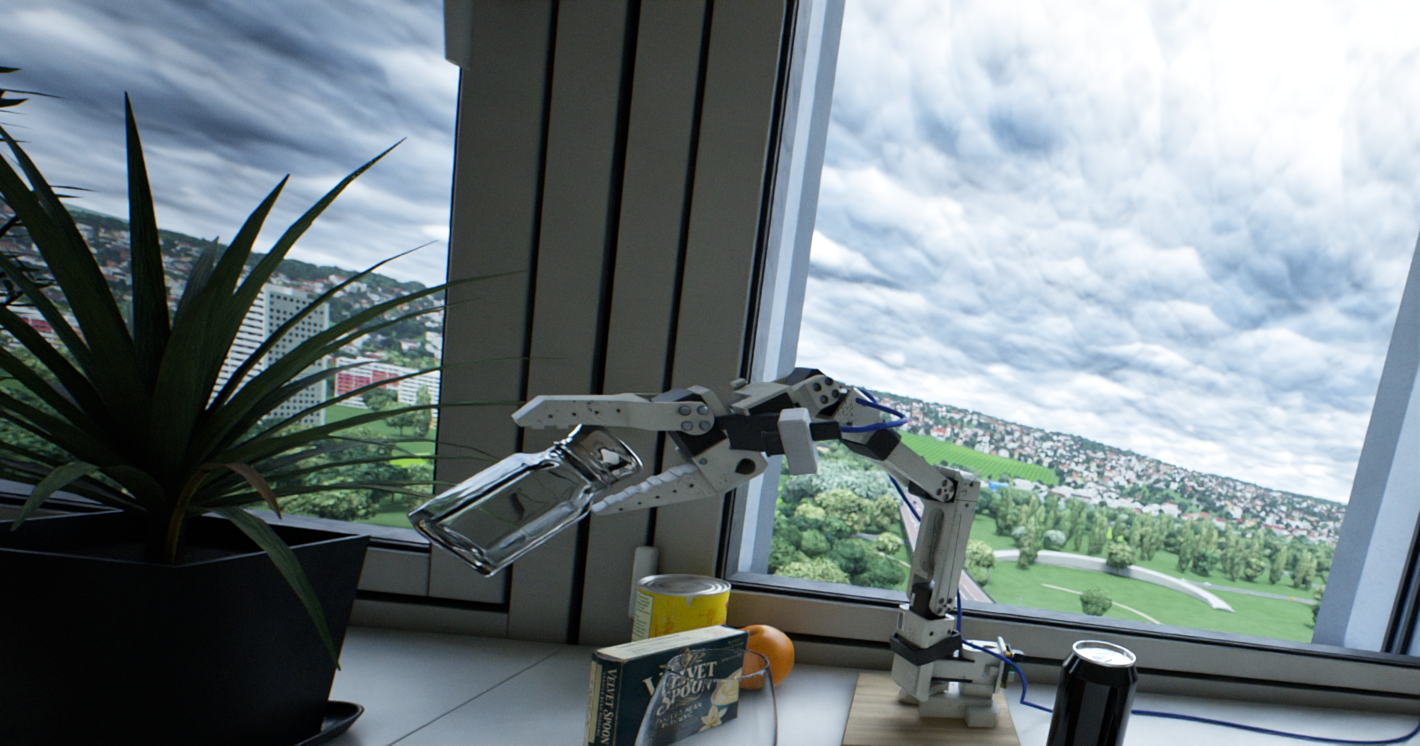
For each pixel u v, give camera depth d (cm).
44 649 30.0
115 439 31.8
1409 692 97.3
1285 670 89.1
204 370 32.4
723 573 65.9
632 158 55.8
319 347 33.3
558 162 54.3
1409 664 97.4
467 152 52.5
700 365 60.4
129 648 30.8
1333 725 85.2
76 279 26.8
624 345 58.2
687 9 54.9
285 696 37.9
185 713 32.6
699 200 57.9
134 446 31.9
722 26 56.0
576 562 60.8
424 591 57.3
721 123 57.3
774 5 56.8
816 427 37.0
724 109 57.2
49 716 30.7
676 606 54.8
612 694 42.7
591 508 36.1
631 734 44.0
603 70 54.0
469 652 55.6
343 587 39.8
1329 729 83.2
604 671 42.7
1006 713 63.5
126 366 29.8
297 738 39.4
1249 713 82.9
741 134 57.9
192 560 34.7
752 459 40.5
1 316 28.1
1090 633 78.7
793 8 57.9
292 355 32.9
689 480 38.5
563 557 60.0
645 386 59.3
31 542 32.5
